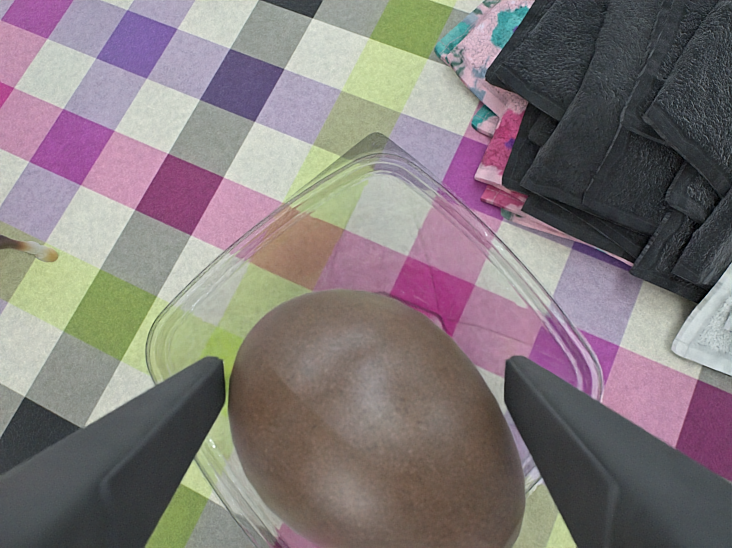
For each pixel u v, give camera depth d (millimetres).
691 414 306
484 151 357
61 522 63
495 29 362
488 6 380
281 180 364
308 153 367
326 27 392
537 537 297
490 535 104
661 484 68
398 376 105
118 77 396
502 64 320
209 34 399
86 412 335
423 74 376
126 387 337
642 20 298
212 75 390
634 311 323
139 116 386
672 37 286
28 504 64
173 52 397
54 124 390
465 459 103
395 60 380
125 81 394
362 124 370
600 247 316
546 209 321
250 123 377
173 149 377
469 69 357
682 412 307
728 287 290
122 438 83
